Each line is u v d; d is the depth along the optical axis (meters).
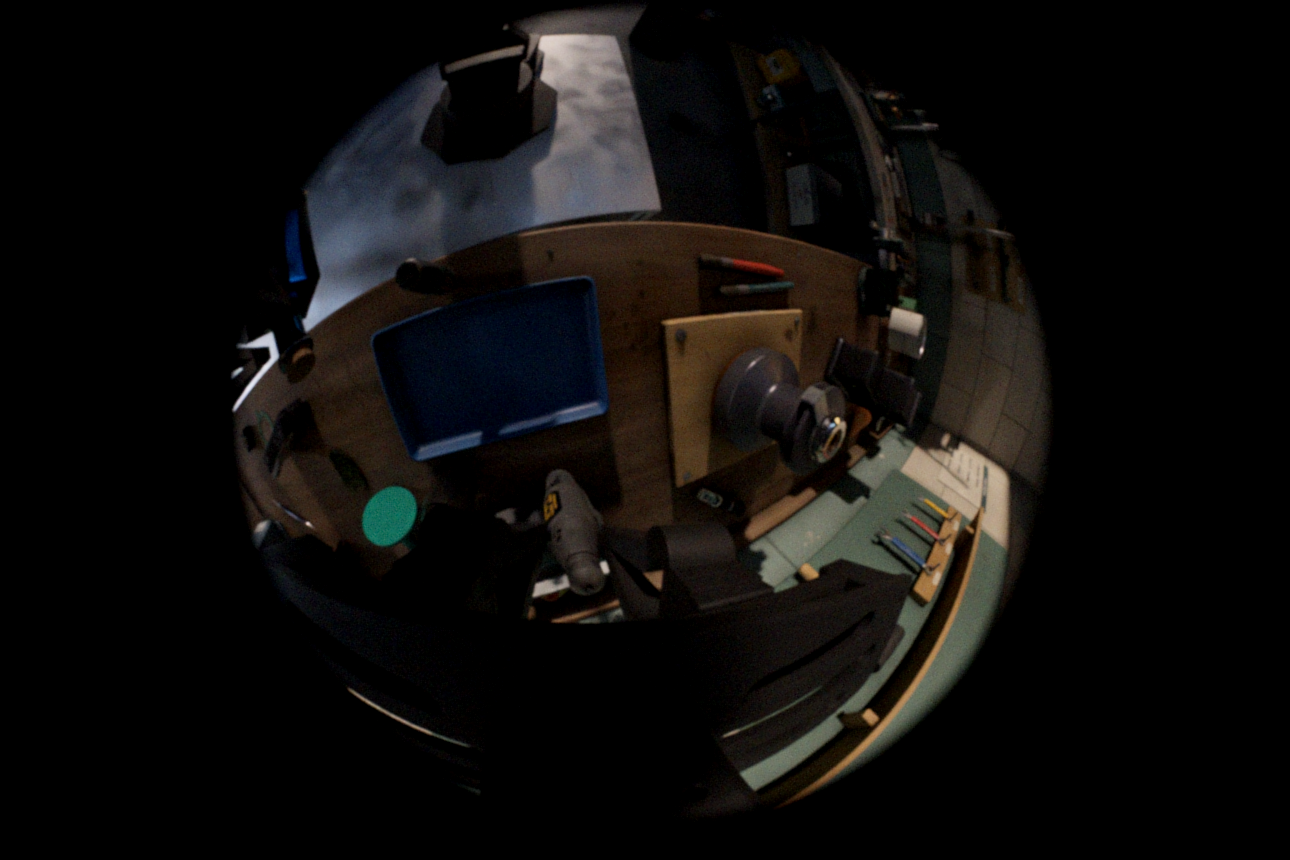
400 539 0.217
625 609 0.081
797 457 0.302
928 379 0.861
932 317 0.739
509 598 0.070
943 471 0.590
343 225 0.131
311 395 0.163
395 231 0.192
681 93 0.729
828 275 0.452
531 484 0.369
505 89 0.111
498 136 0.187
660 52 0.464
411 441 0.257
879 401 0.520
